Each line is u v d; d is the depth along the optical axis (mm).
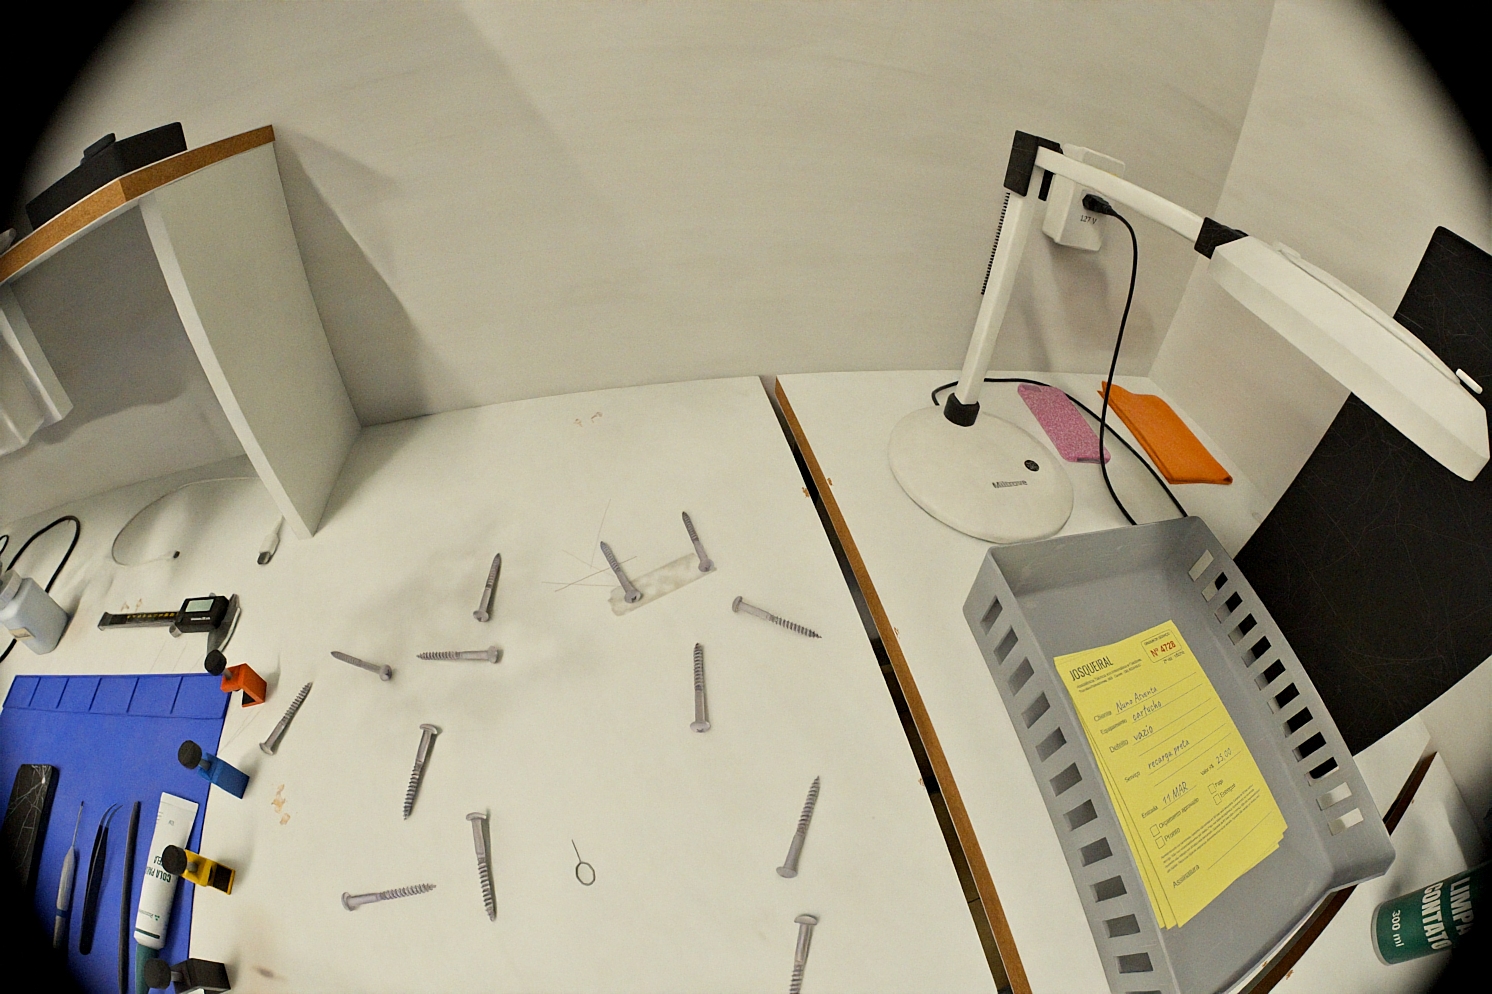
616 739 304
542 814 266
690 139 390
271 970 160
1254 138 394
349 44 238
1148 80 370
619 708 318
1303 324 122
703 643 356
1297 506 307
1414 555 193
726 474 471
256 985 149
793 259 497
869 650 359
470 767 279
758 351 567
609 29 302
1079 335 633
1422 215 219
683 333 532
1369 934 162
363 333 428
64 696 215
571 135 363
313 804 239
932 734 323
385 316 425
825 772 299
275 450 332
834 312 550
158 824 179
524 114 337
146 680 256
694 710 322
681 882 249
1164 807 267
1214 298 552
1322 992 147
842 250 499
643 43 318
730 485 462
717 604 378
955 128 415
